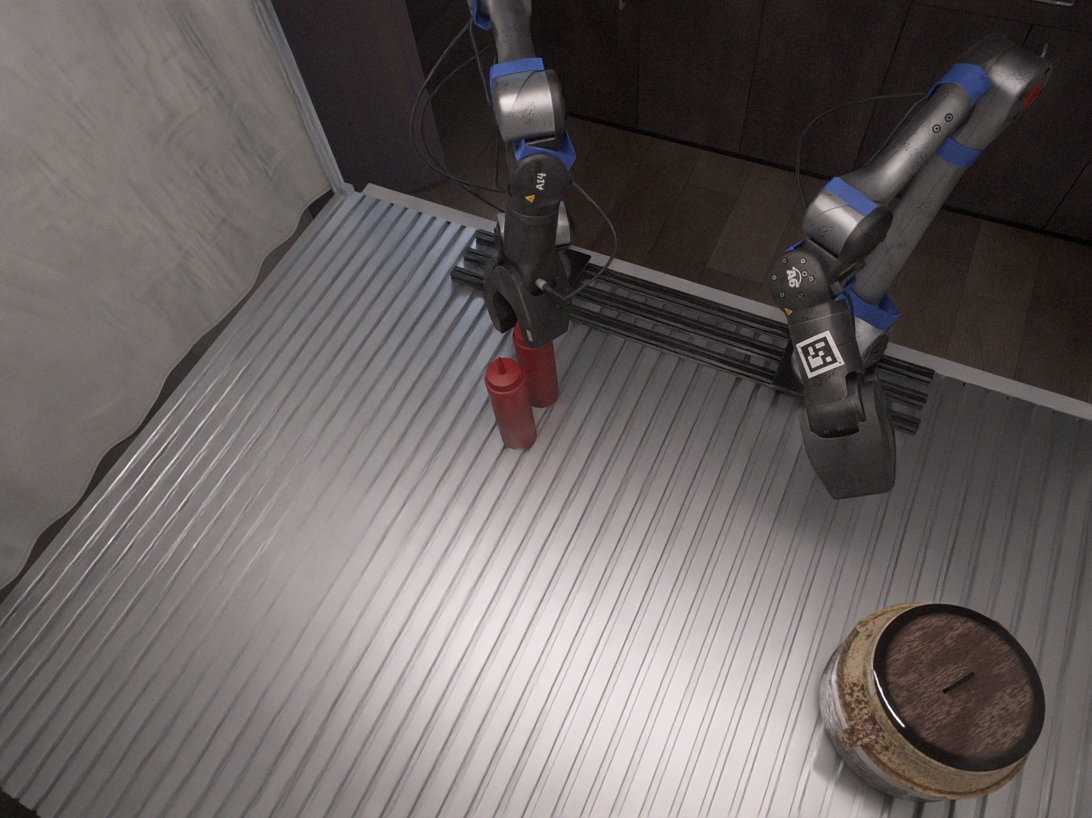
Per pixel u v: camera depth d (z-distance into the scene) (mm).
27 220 971
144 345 1215
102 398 1149
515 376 1012
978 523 1043
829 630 987
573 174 2607
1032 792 878
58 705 1025
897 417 1113
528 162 841
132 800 953
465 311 1313
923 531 1042
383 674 1005
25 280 990
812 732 929
